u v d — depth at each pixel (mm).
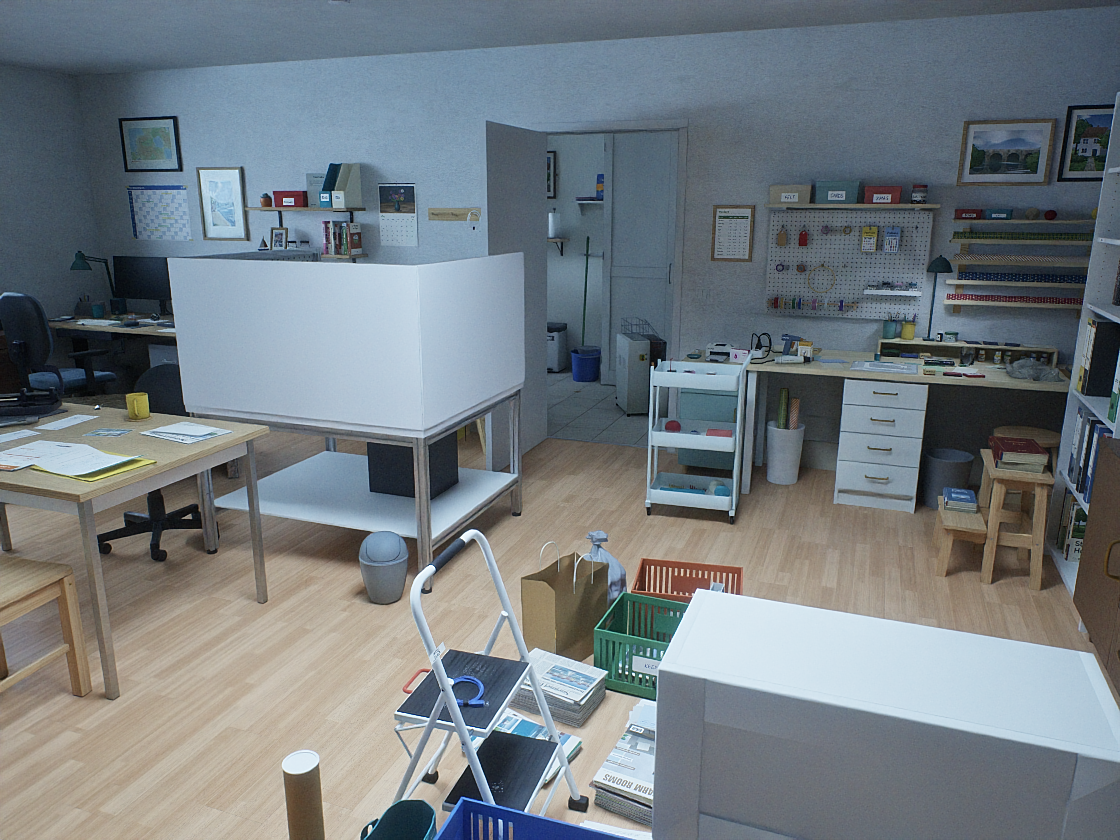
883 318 4790
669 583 3584
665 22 4518
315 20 4500
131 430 3178
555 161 7850
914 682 1477
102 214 6714
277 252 4125
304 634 3149
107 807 2244
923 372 4243
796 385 5090
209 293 3485
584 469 5122
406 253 5824
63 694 2759
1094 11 4145
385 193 5766
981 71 4372
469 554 3873
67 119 6431
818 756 1454
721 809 1550
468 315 3548
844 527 4215
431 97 5486
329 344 3333
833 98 4648
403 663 2953
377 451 3942
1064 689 1458
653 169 6909
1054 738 1323
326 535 4089
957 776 1367
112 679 2713
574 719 2595
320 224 6015
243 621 3245
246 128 6045
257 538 3315
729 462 4903
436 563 1893
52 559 3802
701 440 4134
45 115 6261
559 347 8000
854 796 1448
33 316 5189
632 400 6364
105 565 3741
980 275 4512
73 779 2353
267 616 3285
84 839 2131
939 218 4602
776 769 1490
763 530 4172
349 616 3287
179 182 6370
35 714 2651
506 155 4740
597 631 2752
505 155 4728
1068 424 3735
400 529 3551
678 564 3278
